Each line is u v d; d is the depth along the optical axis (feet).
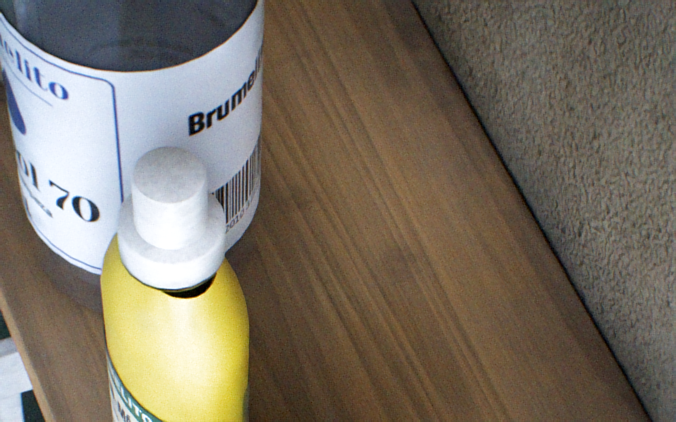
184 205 1.721
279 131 2.442
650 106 2.009
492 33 2.351
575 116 2.195
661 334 2.160
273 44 2.515
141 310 1.831
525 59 2.280
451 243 2.368
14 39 1.924
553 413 2.250
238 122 2.048
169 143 1.994
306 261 2.341
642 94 2.018
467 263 2.354
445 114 2.472
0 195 2.364
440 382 2.263
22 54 1.930
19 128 2.067
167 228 1.745
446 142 2.449
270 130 2.442
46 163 2.062
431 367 2.273
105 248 2.146
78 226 2.128
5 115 2.428
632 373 2.272
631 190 2.115
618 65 2.050
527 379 2.272
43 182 2.100
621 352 2.283
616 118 2.095
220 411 1.913
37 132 2.025
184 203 1.720
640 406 2.262
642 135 2.047
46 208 2.141
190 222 1.747
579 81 2.155
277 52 2.508
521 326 2.310
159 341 1.835
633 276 2.182
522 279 2.346
